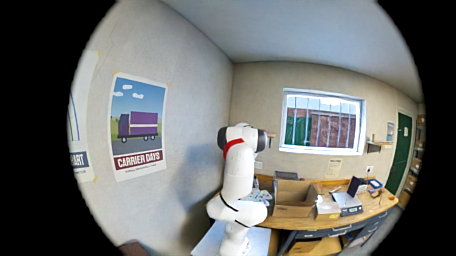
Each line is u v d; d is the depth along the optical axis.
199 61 0.855
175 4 0.357
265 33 0.804
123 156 0.334
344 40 0.557
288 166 1.290
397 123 0.624
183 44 0.639
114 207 0.167
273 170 1.348
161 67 0.529
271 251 0.719
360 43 0.465
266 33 0.802
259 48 1.072
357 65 0.807
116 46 0.181
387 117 0.754
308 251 0.578
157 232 0.386
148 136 0.509
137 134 0.434
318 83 1.160
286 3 0.415
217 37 0.884
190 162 0.876
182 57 0.671
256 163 1.384
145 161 0.477
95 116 0.167
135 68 0.357
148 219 0.372
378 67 0.573
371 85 0.863
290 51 1.036
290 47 0.961
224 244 0.350
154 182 0.518
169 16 0.409
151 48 0.410
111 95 0.252
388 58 0.320
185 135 0.821
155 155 0.554
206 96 1.030
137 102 0.420
